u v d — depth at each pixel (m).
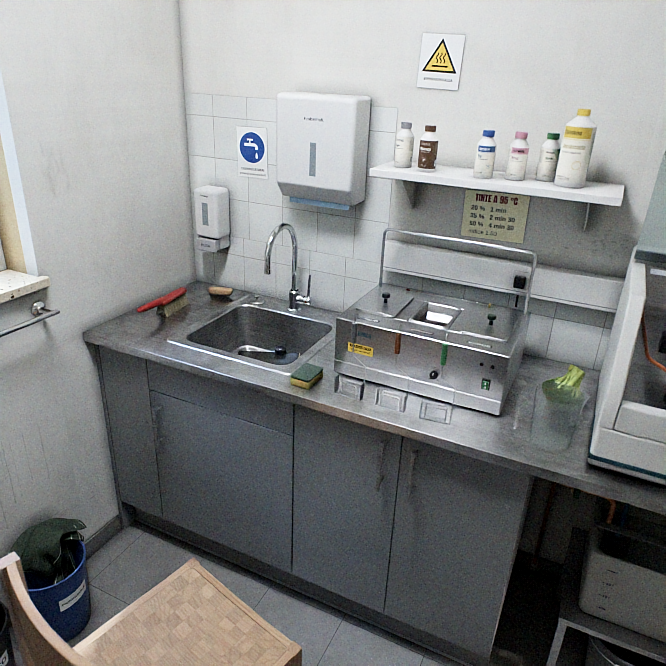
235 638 1.470
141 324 2.081
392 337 1.668
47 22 1.640
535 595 2.186
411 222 1.991
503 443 1.504
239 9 1.984
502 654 1.960
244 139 2.154
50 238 1.803
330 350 1.951
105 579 2.177
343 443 1.720
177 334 2.009
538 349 1.956
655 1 1.489
